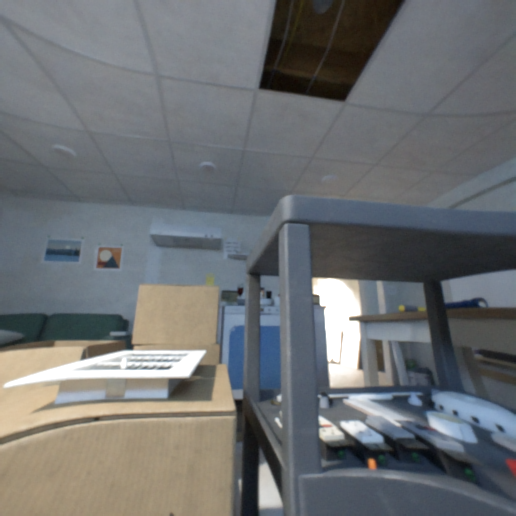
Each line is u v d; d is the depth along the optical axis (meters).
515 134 2.209
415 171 2.600
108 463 0.294
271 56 1.794
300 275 0.370
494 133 2.163
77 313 2.801
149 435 0.303
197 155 2.396
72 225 3.238
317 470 0.315
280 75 2.094
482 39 1.556
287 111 1.899
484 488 0.406
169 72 1.618
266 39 1.429
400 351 3.396
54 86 1.780
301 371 0.339
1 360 0.881
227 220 3.579
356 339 4.920
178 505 0.294
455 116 1.955
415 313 1.044
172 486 0.296
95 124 2.045
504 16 1.505
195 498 0.296
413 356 3.464
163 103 1.839
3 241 3.084
